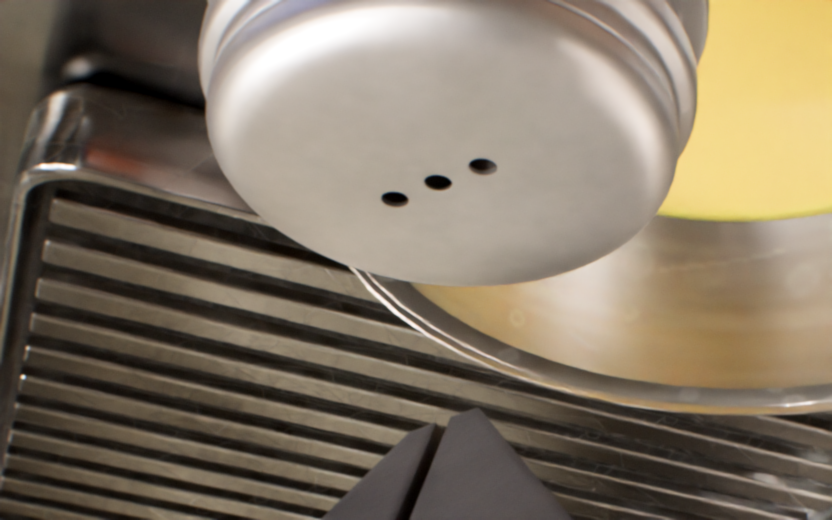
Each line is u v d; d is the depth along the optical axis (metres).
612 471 0.384
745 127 0.266
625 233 0.133
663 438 0.361
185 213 0.329
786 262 0.287
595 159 0.123
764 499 0.427
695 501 0.390
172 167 0.293
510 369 0.280
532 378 0.282
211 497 0.413
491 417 0.361
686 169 0.278
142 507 0.422
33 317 0.335
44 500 0.429
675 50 0.122
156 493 0.412
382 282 0.259
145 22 0.283
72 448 0.392
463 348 0.275
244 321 0.332
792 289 0.286
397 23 0.112
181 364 0.348
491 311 0.275
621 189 0.126
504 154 0.123
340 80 0.117
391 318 0.326
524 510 0.065
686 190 0.284
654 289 0.289
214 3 0.122
